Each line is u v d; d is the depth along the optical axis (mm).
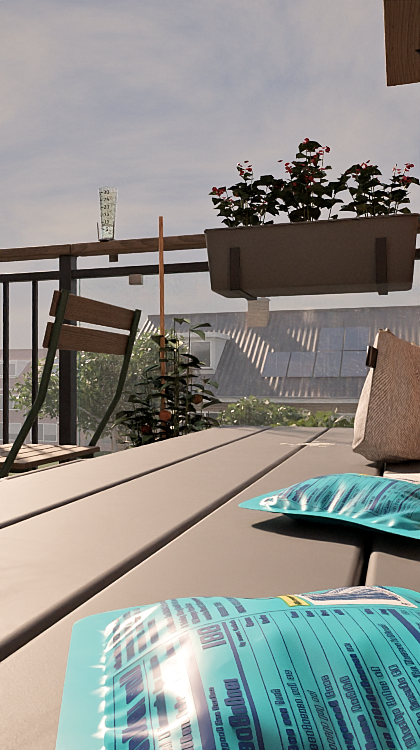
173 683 130
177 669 135
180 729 117
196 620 155
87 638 176
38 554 299
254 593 243
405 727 120
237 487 490
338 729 120
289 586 252
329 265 1436
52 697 164
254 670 131
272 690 125
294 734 116
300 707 122
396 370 611
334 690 128
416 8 768
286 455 701
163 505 416
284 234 1462
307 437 914
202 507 409
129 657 153
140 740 118
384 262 1385
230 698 122
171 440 871
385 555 296
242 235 1492
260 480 520
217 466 605
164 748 113
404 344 622
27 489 478
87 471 573
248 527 353
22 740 144
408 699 125
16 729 149
